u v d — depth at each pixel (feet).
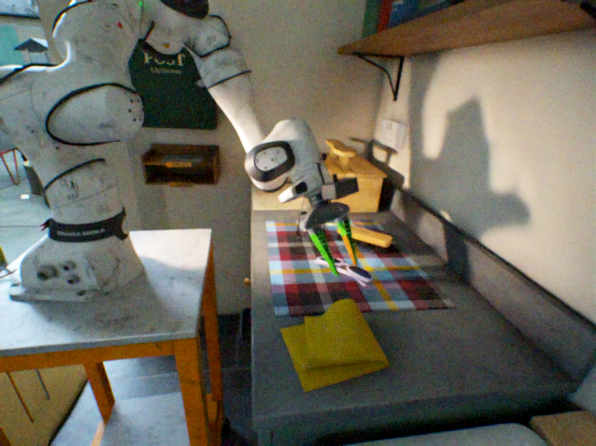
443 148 2.817
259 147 2.164
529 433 1.514
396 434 1.609
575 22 1.488
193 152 4.132
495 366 1.638
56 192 1.641
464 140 2.539
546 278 1.843
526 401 1.663
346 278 2.296
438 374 1.570
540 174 1.875
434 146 2.955
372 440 1.599
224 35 2.196
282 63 3.851
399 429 1.593
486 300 2.160
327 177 2.240
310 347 1.648
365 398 1.425
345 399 1.415
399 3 2.672
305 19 3.683
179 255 2.329
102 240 1.822
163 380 4.546
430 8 1.862
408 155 3.445
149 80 3.377
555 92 1.778
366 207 3.518
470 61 2.461
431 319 1.946
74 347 1.544
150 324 1.672
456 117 2.635
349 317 1.727
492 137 2.245
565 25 1.561
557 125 1.768
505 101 2.127
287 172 2.230
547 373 1.617
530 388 1.540
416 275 2.393
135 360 4.833
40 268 1.792
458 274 2.449
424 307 2.046
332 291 2.145
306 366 1.488
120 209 1.908
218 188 4.428
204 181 3.952
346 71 4.005
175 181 3.881
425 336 1.808
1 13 15.472
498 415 1.683
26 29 16.106
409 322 1.909
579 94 1.648
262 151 2.148
